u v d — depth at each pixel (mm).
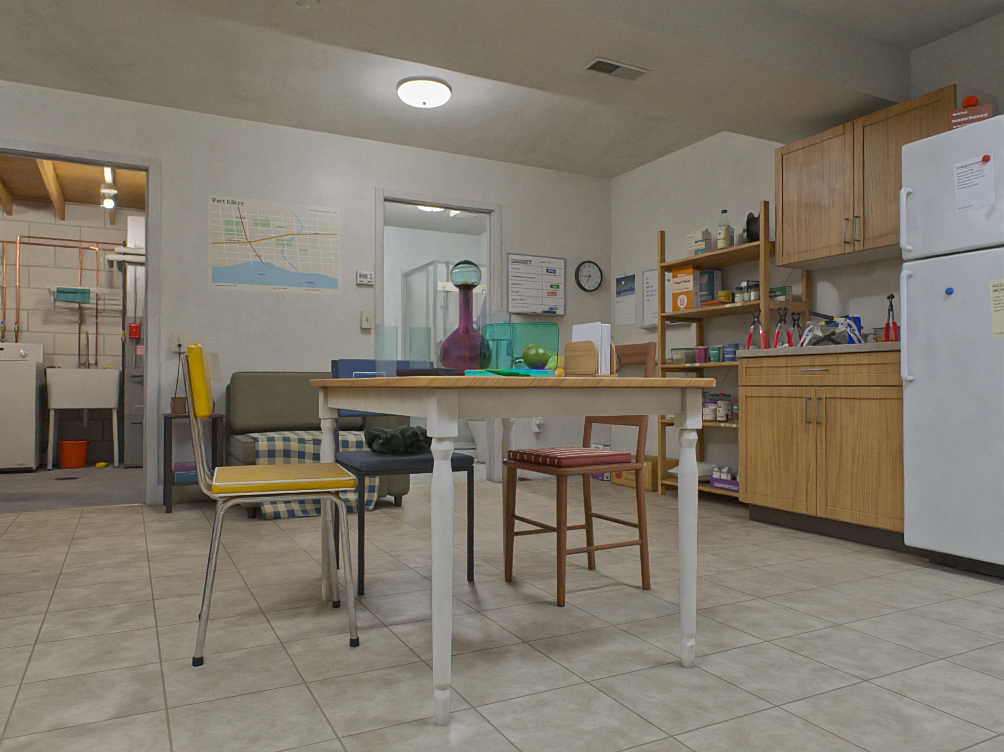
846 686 1723
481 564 2895
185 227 4437
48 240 6590
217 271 4517
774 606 2348
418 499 4546
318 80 4011
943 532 2756
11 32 3469
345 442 4051
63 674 1789
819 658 1900
